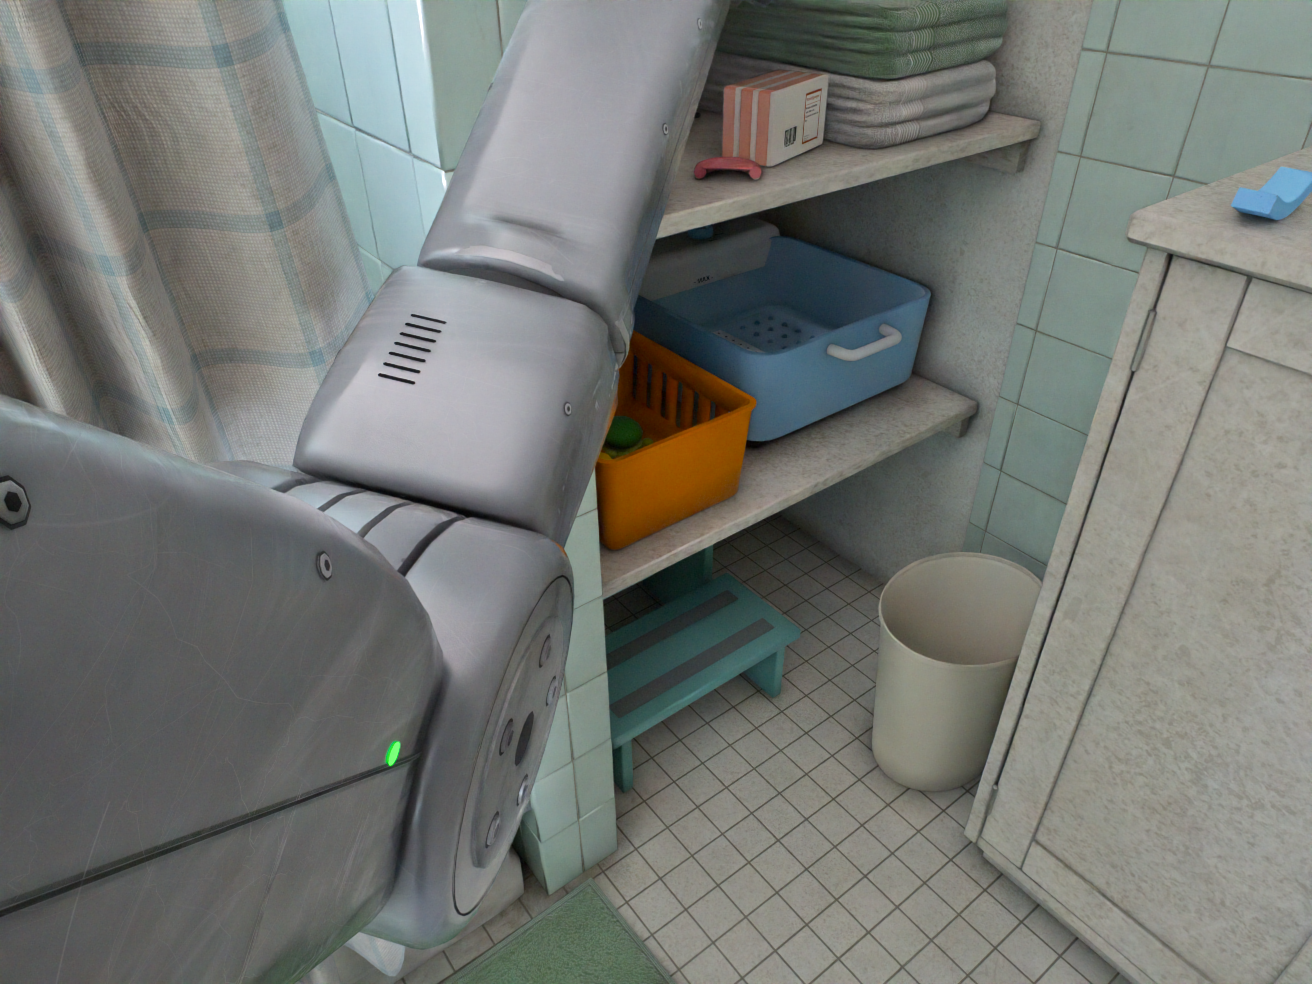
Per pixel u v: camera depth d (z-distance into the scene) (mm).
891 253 1311
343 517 226
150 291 493
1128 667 814
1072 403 1154
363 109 680
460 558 219
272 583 111
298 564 119
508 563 220
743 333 1388
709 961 1038
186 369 531
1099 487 765
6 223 452
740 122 891
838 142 976
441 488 258
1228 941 833
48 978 86
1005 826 1015
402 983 1021
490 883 253
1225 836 795
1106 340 1087
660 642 1283
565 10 338
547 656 246
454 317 281
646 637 1291
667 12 340
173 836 102
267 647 113
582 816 1070
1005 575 1215
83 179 447
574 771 1020
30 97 430
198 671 99
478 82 589
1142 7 927
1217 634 733
